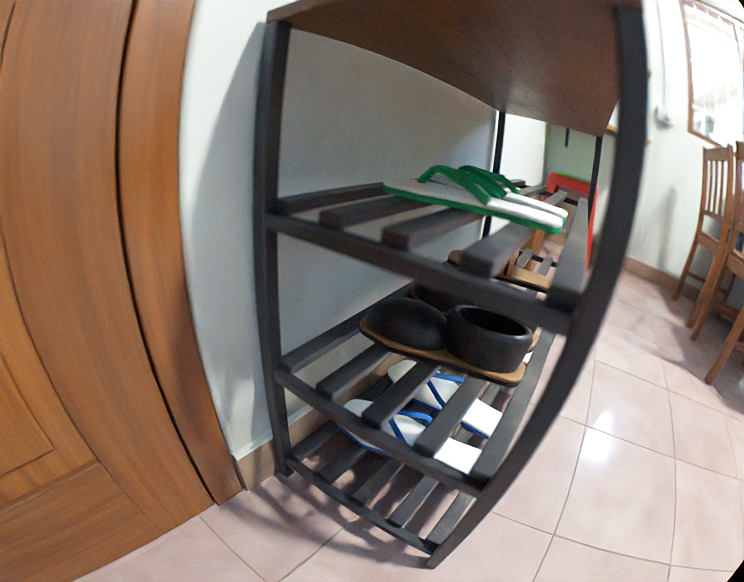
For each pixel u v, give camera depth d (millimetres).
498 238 246
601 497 403
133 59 160
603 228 139
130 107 179
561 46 182
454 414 319
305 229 273
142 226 228
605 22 108
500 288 193
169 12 160
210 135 250
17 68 82
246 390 389
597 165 654
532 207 358
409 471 512
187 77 209
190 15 176
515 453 209
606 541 311
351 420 321
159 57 177
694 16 728
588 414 616
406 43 290
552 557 318
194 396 323
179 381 302
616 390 682
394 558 355
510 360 351
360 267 504
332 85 336
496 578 305
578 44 162
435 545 327
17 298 148
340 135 378
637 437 519
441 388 594
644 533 291
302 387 358
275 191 299
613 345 882
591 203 698
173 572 266
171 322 279
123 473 254
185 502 343
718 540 166
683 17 683
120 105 173
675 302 1262
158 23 159
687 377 687
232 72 237
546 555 324
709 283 882
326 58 312
